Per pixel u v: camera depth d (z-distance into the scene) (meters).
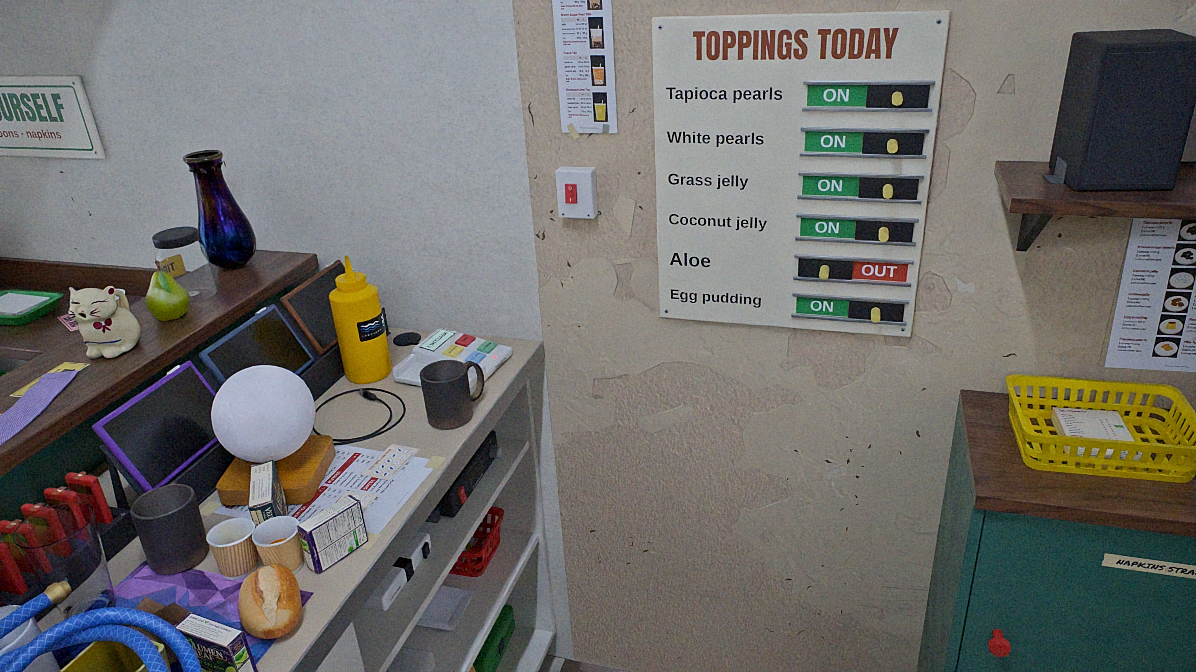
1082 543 1.270
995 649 1.354
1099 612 1.314
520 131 1.568
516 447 1.840
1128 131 1.143
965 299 1.464
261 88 1.688
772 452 1.715
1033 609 1.346
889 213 1.425
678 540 1.890
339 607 1.103
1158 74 1.107
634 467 1.836
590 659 2.146
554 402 1.819
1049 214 1.179
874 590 1.793
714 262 1.556
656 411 1.755
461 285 1.758
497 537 1.923
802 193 1.452
